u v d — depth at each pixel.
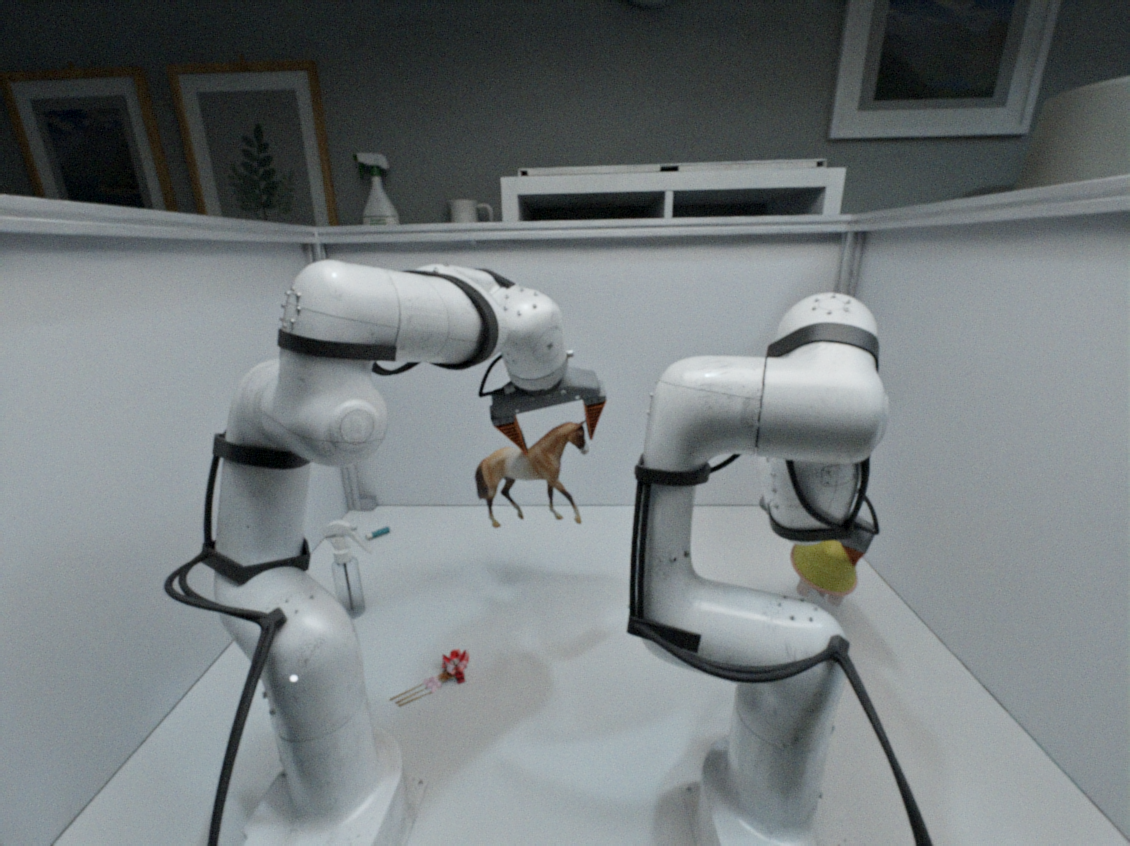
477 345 0.479
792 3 1.342
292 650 0.406
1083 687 0.545
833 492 0.484
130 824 0.534
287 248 0.943
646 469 0.407
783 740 0.412
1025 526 0.615
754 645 0.402
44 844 0.509
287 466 0.474
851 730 0.621
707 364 0.402
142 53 1.451
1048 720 0.586
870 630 0.783
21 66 1.476
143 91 1.461
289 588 0.452
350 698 0.446
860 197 1.480
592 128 1.457
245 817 0.538
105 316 0.579
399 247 1.021
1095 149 1.041
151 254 0.642
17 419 0.487
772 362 0.389
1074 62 1.353
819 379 0.366
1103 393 0.523
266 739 0.625
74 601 0.541
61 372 0.529
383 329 0.402
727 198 1.332
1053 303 0.577
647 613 0.432
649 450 0.418
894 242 0.866
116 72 1.449
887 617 0.810
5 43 1.459
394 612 0.844
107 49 1.452
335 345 0.376
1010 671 0.638
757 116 1.428
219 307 0.763
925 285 0.789
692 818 0.523
